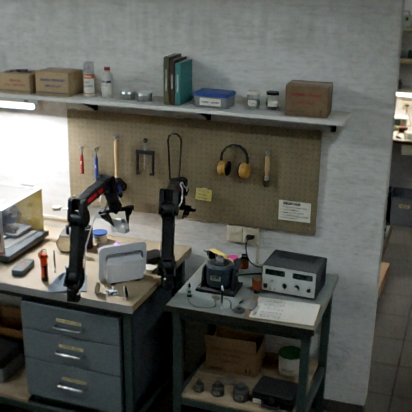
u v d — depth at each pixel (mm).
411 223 6718
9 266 3693
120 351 3458
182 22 3627
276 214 3751
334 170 3610
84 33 3814
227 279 3525
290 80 3543
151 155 3833
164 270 3463
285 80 3551
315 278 3444
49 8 3835
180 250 3927
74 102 3690
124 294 3358
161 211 3403
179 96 3548
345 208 3651
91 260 3783
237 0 3506
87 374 3551
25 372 4008
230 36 3572
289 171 3659
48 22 3861
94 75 3870
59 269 3671
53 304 3512
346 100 3486
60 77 3712
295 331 3242
